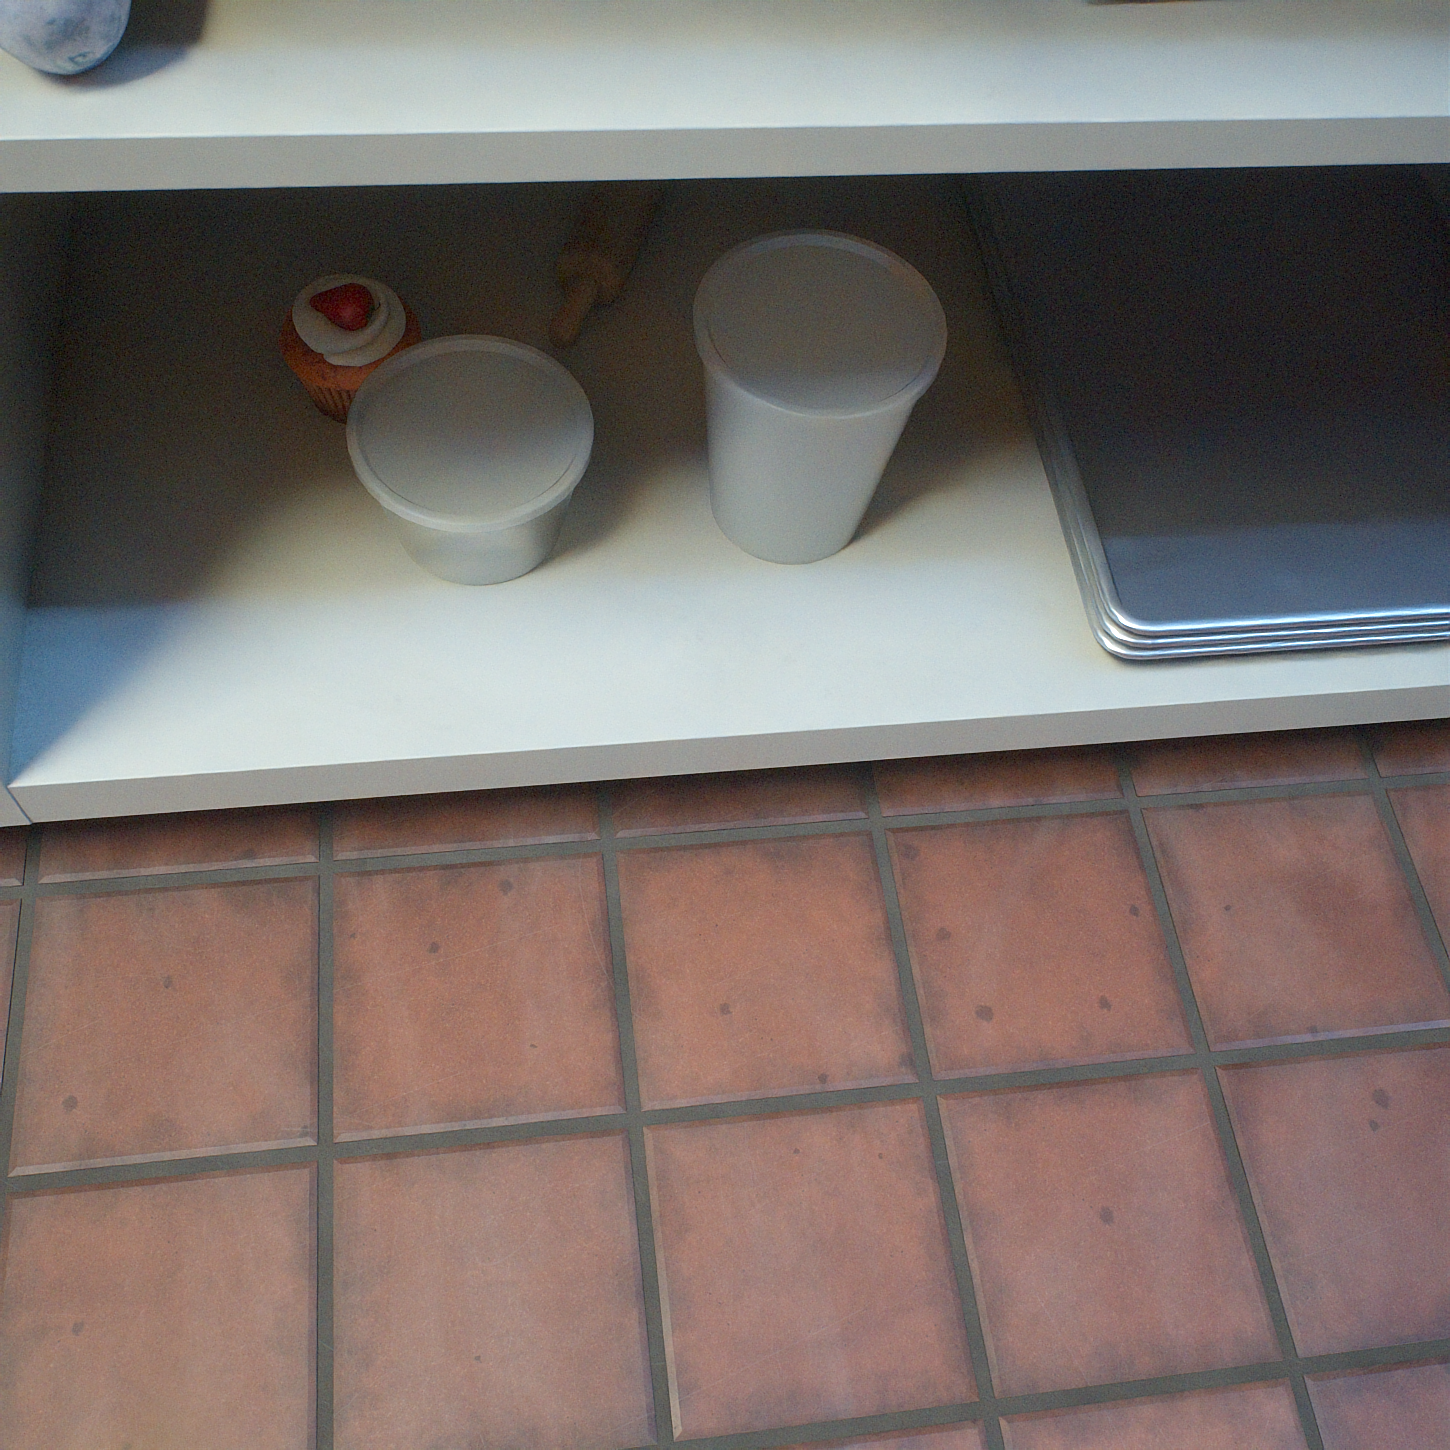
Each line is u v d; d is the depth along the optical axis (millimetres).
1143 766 942
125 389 857
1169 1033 857
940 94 474
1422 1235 813
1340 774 952
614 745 773
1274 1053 859
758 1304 767
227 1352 736
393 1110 800
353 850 870
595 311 916
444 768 771
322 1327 747
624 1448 732
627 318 916
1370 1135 838
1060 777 934
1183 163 494
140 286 896
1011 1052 844
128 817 869
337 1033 818
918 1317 771
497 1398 736
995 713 799
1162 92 484
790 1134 811
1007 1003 858
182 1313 743
